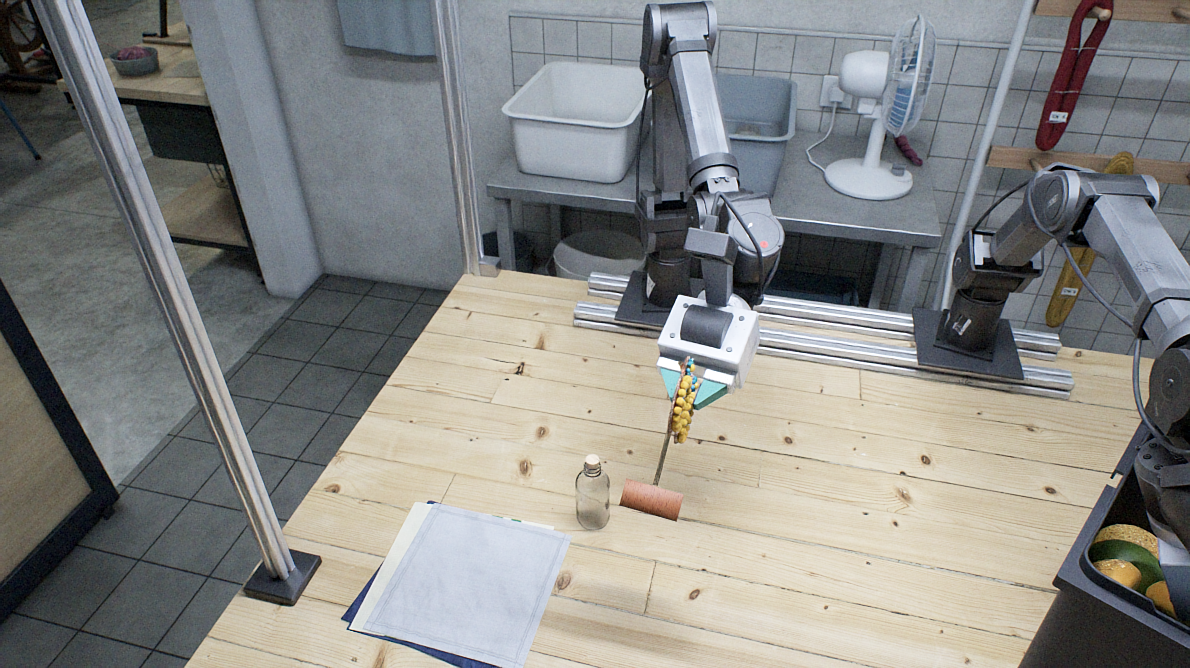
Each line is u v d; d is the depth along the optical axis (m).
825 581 0.865
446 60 1.146
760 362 1.166
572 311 1.274
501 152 2.520
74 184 3.648
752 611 0.836
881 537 0.911
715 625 0.823
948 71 2.041
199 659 0.799
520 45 2.290
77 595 1.893
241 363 2.590
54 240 3.241
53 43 0.517
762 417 1.073
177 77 2.626
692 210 0.899
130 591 1.900
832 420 1.067
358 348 2.648
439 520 0.932
